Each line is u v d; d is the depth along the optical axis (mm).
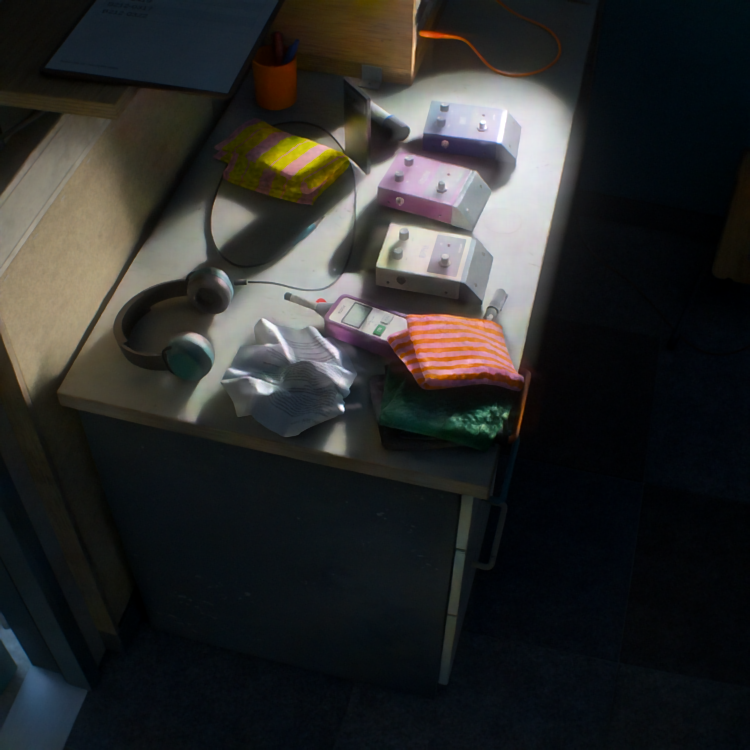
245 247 1761
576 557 2249
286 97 1996
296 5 1996
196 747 1960
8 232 1335
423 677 1969
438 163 1835
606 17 2500
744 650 2098
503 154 1897
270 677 2061
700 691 2040
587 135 2771
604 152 2796
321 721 2002
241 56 1180
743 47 2456
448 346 1554
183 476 1653
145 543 1853
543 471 2396
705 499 2347
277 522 1681
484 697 2038
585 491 2361
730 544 2268
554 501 2343
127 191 1695
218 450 1573
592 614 2158
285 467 1561
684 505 2336
